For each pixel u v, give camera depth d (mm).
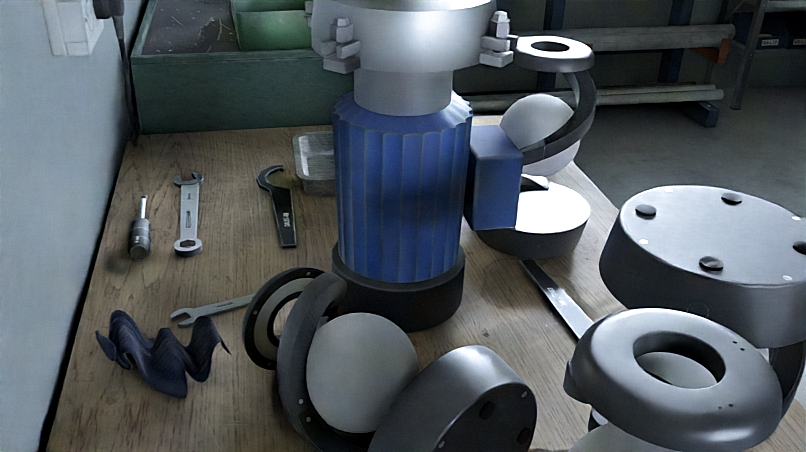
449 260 800
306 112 1358
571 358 431
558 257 947
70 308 815
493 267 923
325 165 1154
